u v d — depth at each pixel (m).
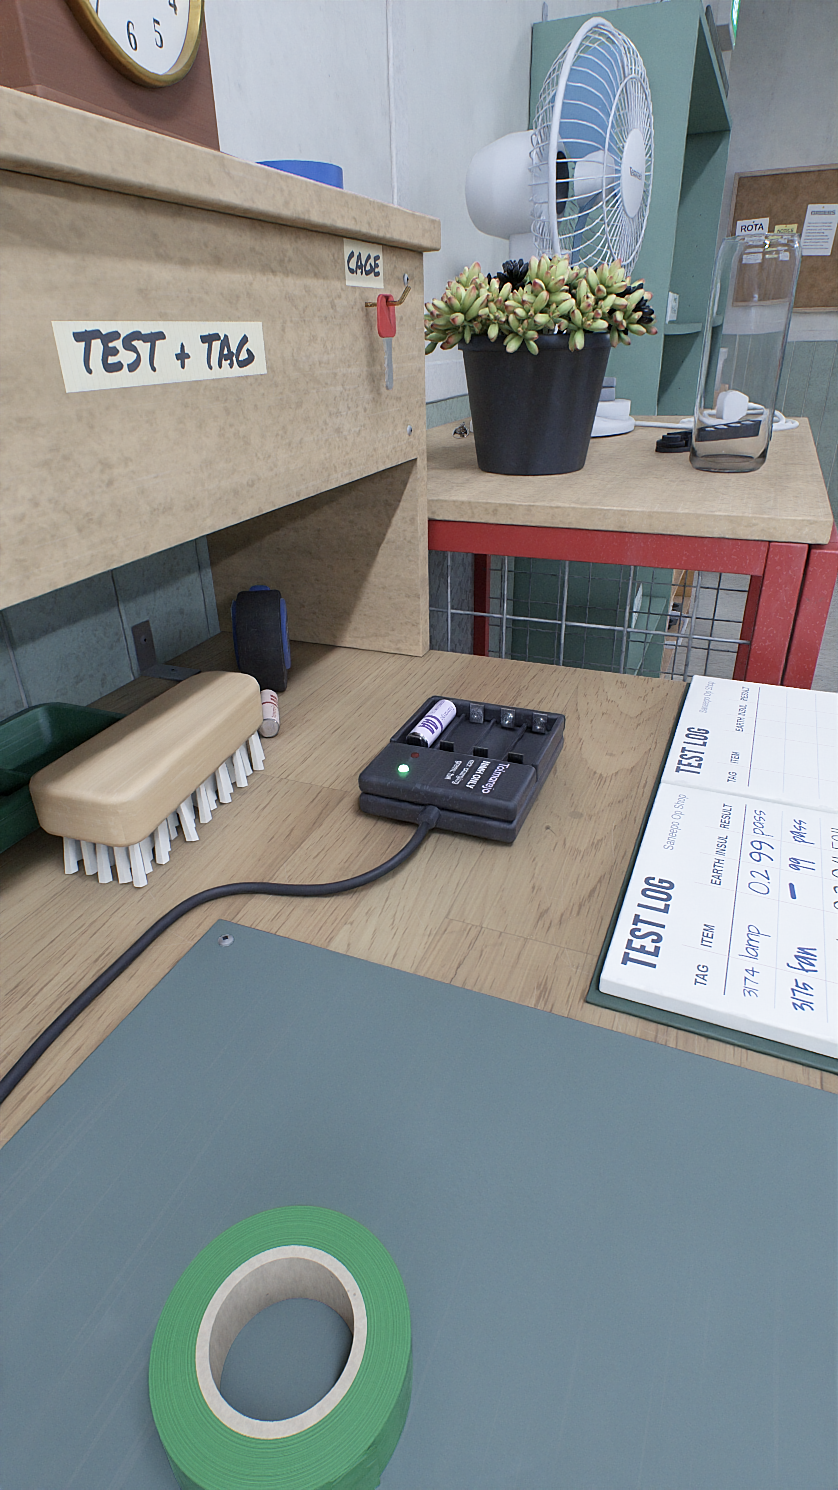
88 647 0.563
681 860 0.369
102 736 0.403
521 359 0.648
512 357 0.650
